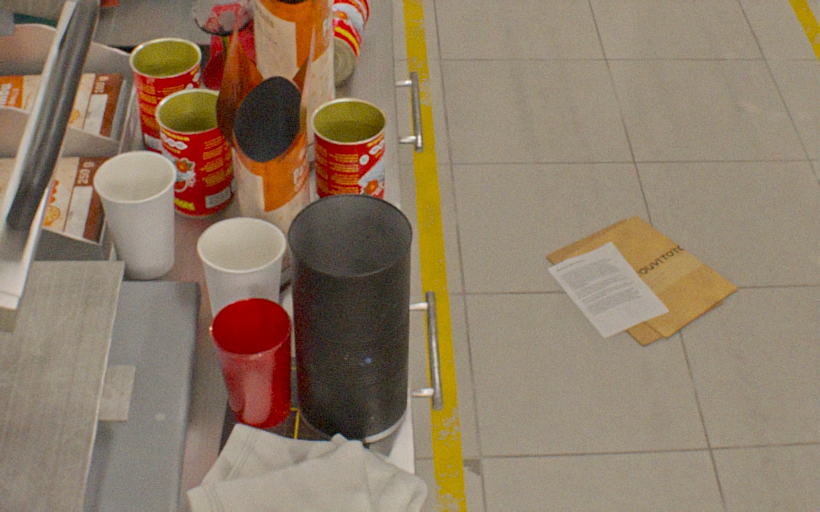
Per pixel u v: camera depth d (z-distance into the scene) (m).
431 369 1.400
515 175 2.847
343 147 1.332
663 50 3.241
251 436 1.159
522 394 2.357
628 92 3.097
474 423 2.302
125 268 1.328
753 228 2.720
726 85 3.128
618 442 2.270
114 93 1.530
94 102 1.516
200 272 1.342
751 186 2.829
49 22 1.659
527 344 2.454
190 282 1.281
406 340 1.135
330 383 1.123
